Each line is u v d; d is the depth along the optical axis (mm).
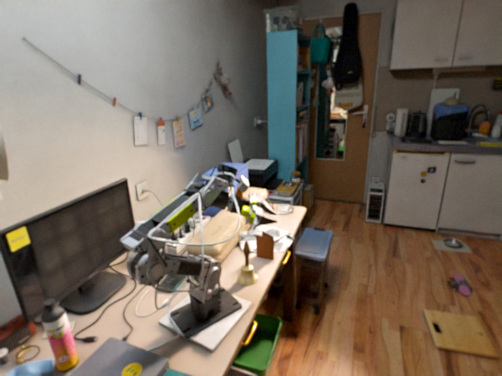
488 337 1800
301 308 2086
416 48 2769
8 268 839
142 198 1562
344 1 3098
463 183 2723
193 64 1902
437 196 2836
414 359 1684
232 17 2344
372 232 3030
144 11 1467
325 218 3366
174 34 1699
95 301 1080
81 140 1210
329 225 3207
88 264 1083
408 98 3163
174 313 997
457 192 2764
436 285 2250
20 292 873
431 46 2723
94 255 1104
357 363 1675
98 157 1294
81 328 984
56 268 969
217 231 1342
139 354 851
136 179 1521
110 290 1133
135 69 1447
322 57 3148
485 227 2773
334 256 2661
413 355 1707
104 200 1123
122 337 942
